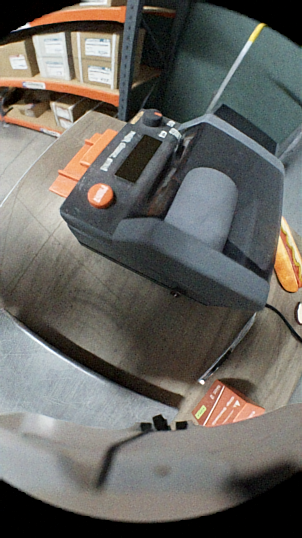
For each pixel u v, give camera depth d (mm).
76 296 252
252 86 675
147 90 1060
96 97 743
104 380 196
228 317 277
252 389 257
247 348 271
